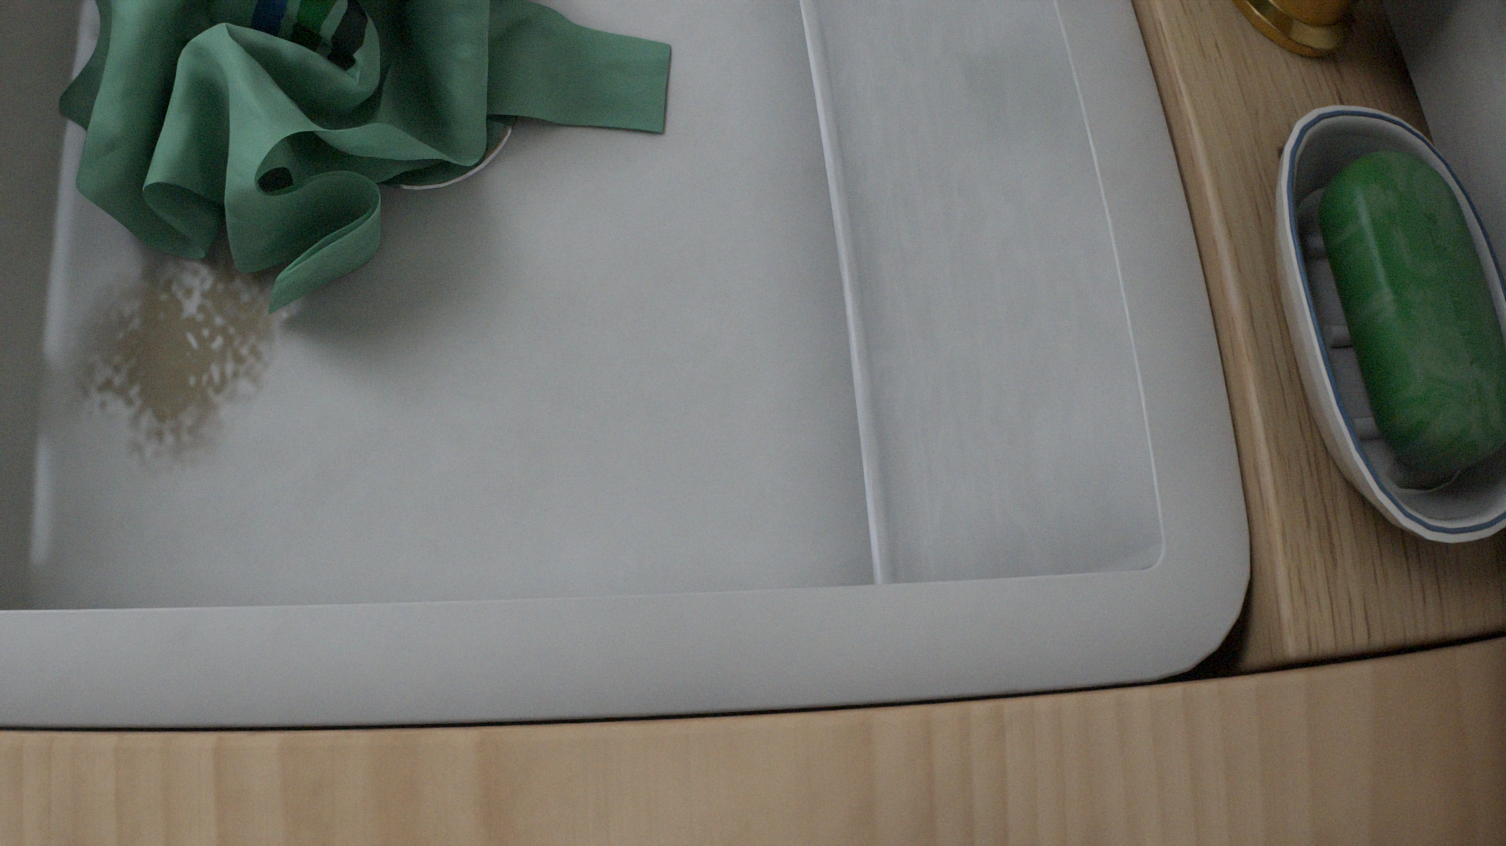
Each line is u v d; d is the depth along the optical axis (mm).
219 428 546
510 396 549
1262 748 265
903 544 508
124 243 568
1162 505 300
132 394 550
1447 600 282
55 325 559
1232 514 299
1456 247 266
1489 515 263
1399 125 290
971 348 427
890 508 524
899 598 295
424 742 268
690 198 571
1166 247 317
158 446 544
